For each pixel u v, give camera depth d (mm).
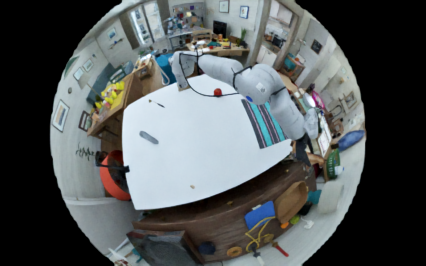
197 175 623
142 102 846
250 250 293
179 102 817
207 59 221
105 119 801
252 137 699
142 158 661
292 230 283
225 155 662
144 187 586
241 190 773
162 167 641
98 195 849
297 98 703
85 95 871
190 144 693
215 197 836
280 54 1304
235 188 903
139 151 680
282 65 1486
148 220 476
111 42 954
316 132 125
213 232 385
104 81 1463
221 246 338
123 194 660
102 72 1279
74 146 547
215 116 761
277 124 726
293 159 1033
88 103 1040
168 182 606
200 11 1368
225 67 196
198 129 729
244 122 740
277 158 637
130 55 1993
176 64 296
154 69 2189
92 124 777
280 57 1352
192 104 804
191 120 754
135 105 840
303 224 251
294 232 248
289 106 163
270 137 690
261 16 485
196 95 836
